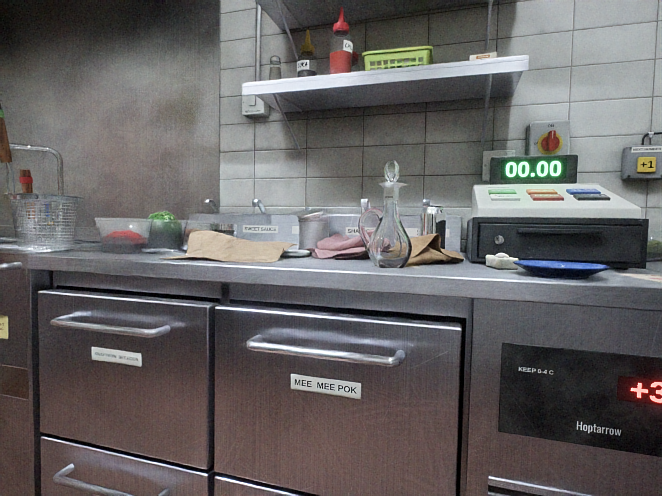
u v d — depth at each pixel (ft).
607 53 3.636
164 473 2.466
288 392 2.194
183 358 2.388
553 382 1.795
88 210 5.483
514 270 2.265
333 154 4.437
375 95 3.934
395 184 2.205
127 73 5.195
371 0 3.906
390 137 4.245
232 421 2.307
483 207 2.646
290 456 2.207
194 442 2.391
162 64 5.031
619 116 3.629
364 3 3.961
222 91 4.812
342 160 4.410
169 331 2.408
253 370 2.252
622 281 1.840
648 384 1.686
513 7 3.847
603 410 1.741
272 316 2.203
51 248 3.224
